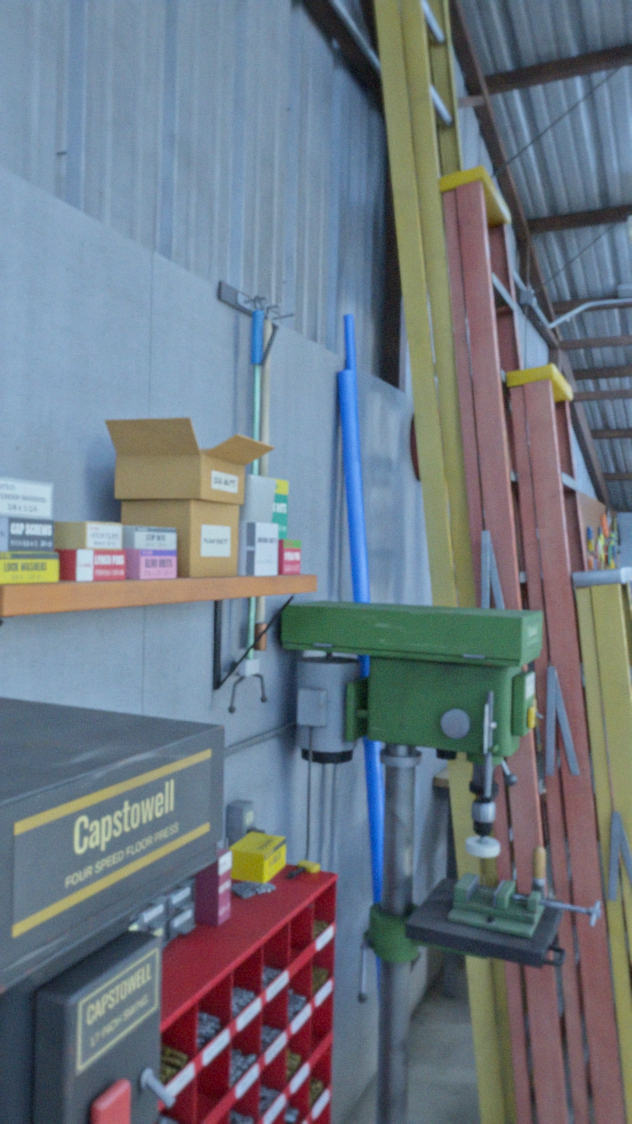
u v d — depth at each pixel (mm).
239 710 1990
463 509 2521
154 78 1789
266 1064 1502
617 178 4727
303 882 1724
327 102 2595
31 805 488
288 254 2417
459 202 2529
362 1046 2796
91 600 1139
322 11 2442
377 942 2062
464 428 2491
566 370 6606
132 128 1726
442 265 2553
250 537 1601
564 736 2386
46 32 1496
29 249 1339
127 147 1712
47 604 1062
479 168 2502
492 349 2459
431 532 2532
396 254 3030
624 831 2312
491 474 2439
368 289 2971
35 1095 537
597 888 2336
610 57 3864
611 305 5861
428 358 2539
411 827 2081
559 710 2393
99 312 1497
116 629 1562
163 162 1864
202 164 1966
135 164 1743
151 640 1663
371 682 2063
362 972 2075
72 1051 530
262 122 2224
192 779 642
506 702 1932
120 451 1442
